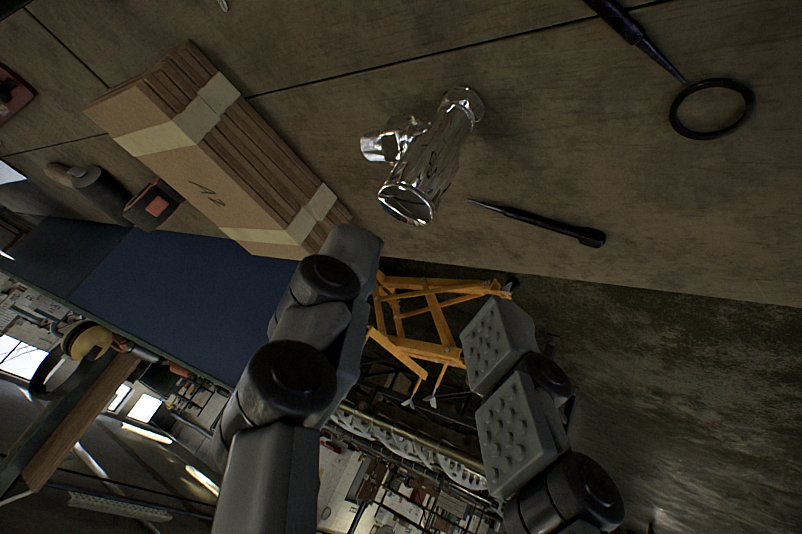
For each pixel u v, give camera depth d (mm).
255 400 53
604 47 186
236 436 54
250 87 319
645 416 2720
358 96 278
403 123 233
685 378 2070
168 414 14027
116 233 993
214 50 301
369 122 295
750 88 175
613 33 180
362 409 2497
